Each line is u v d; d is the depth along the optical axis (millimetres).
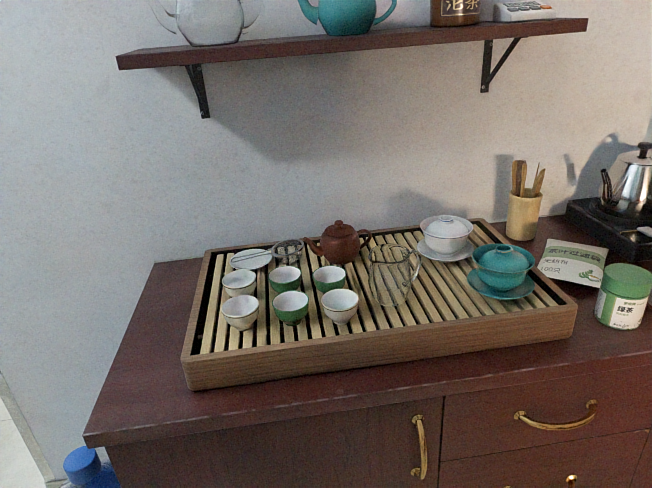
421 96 988
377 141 1020
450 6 800
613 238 976
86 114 918
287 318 713
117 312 1129
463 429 764
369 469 779
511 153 1075
